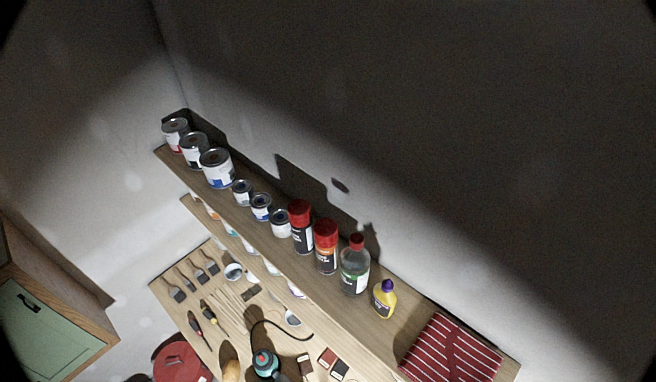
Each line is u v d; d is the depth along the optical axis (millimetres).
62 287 1074
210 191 1149
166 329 1969
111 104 1094
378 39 507
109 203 1275
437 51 450
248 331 1490
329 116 710
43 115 928
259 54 759
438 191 610
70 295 1098
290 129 859
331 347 1073
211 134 1328
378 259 936
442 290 795
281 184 1116
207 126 1307
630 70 296
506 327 697
